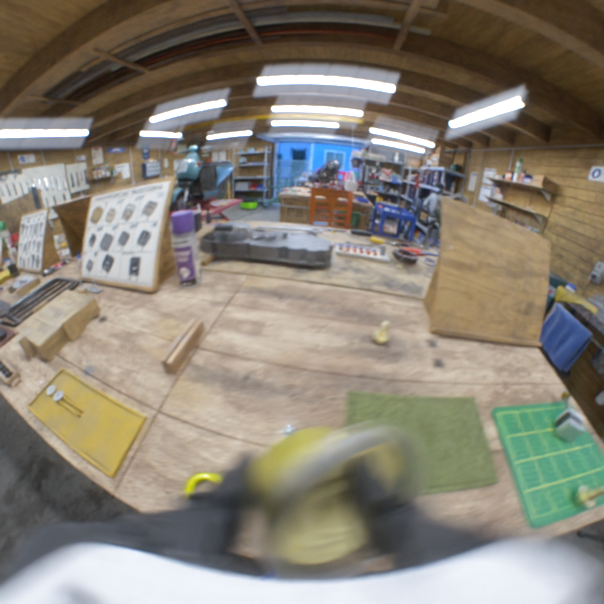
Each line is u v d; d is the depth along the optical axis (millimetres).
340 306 549
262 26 758
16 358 266
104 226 540
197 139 5064
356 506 70
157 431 252
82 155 2207
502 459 220
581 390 860
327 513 84
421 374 382
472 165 2591
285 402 329
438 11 408
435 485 208
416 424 293
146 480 190
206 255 713
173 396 308
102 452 197
